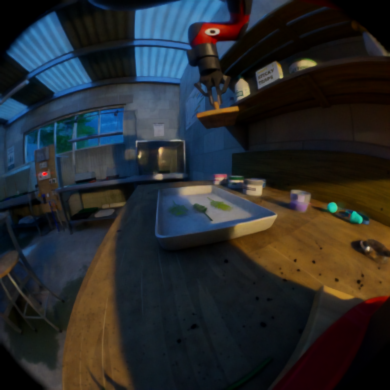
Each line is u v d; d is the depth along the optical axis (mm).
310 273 90
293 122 405
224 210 280
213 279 107
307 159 374
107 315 60
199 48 213
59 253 1011
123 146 2089
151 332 56
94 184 1482
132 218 247
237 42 260
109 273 104
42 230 1390
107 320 56
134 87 1765
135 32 598
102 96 1585
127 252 142
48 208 1363
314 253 117
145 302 80
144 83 1803
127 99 1809
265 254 135
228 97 789
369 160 138
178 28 672
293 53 215
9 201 692
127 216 256
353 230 135
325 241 133
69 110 1370
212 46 206
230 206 306
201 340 52
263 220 172
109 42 586
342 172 246
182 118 2092
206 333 57
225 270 118
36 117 963
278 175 531
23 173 1151
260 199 374
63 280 682
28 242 920
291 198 270
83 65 802
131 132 2065
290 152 444
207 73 283
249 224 165
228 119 378
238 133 669
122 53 927
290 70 212
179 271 118
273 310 66
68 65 587
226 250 150
